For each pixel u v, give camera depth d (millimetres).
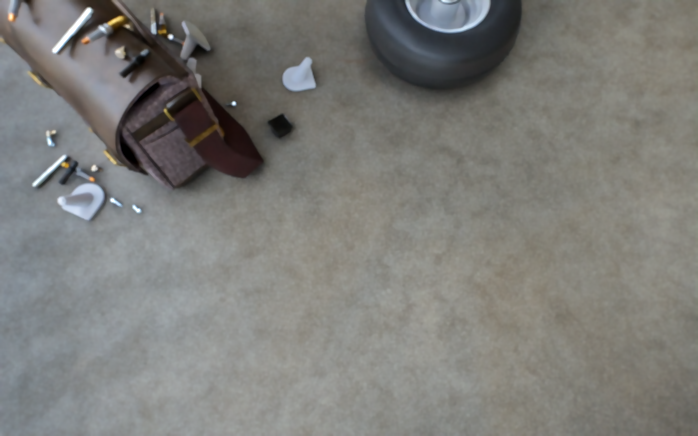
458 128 957
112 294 818
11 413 752
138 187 892
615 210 899
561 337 810
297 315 811
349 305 820
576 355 800
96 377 769
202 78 986
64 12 677
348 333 802
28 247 845
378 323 810
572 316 824
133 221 867
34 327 796
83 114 703
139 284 825
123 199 882
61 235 854
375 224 877
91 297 815
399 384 775
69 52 671
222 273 835
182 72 693
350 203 891
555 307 829
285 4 1063
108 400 757
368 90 986
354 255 853
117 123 649
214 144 784
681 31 1052
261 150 928
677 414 775
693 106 985
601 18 1066
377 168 920
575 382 785
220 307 813
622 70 1017
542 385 781
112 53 654
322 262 847
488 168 925
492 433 753
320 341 797
